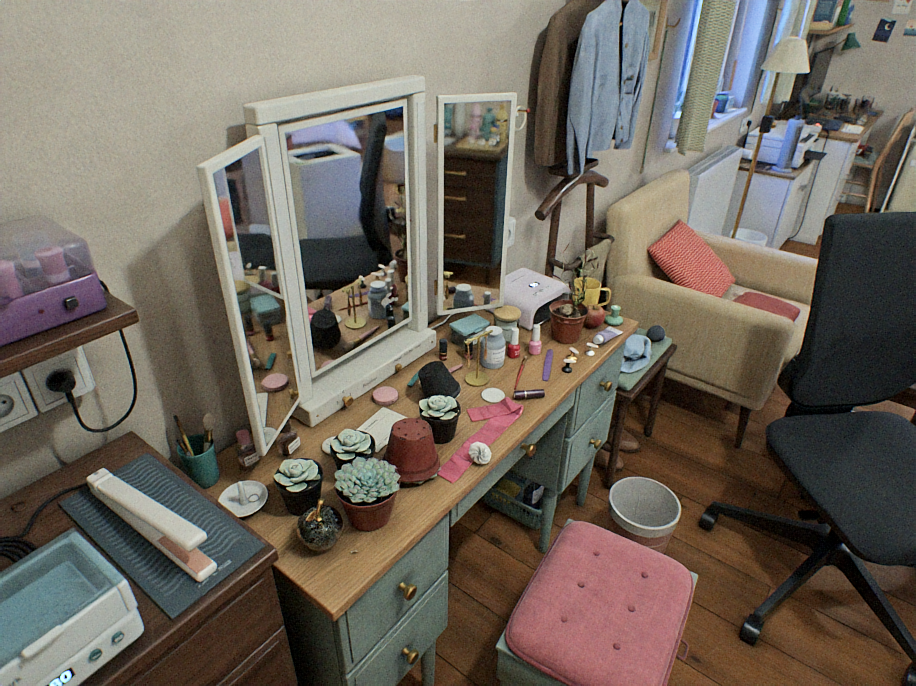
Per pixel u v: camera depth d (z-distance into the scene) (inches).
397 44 51.91
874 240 60.10
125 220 38.70
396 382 59.12
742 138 155.58
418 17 52.77
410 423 47.93
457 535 80.58
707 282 98.74
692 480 89.68
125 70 35.71
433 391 54.24
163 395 45.29
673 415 102.64
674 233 102.28
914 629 69.58
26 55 31.67
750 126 158.01
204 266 44.37
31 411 36.12
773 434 68.87
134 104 36.76
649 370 83.52
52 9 31.88
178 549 33.43
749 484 89.09
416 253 58.55
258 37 41.65
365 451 46.68
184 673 32.36
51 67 32.73
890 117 182.12
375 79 51.29
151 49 36.46
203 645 32.81
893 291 62.62
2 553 33.78
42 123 33.29
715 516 80.93
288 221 44.89
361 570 40.78
